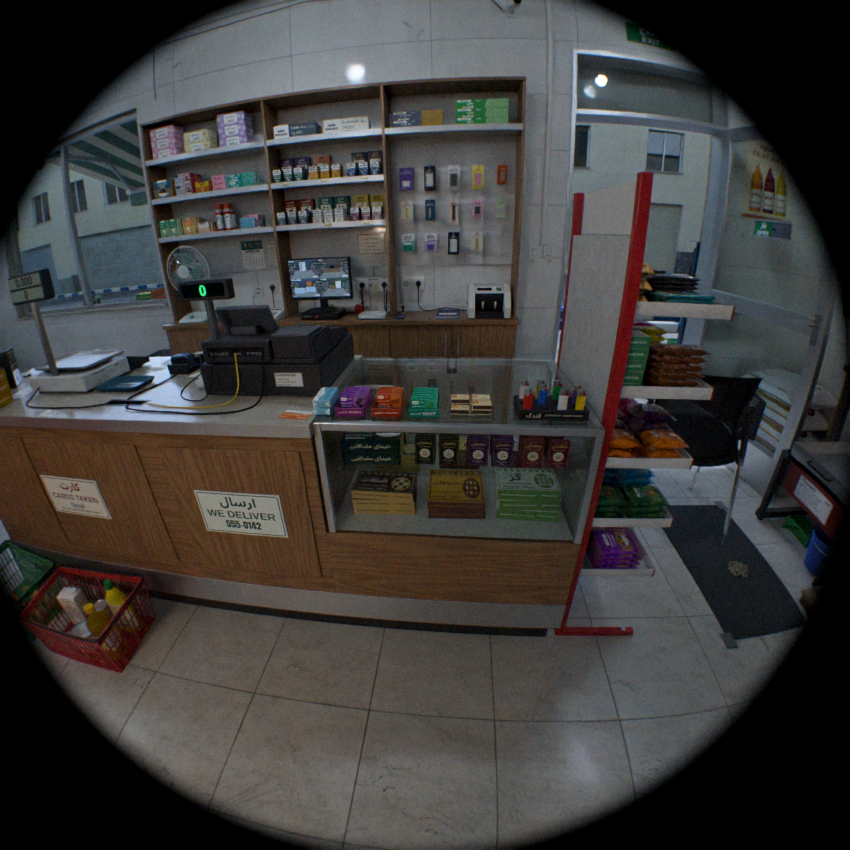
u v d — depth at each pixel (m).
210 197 2.533
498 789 0.944
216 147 2.369
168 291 2.707
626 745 1.012
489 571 1.237
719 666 1.195
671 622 1.395
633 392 1.004
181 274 2.572
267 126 2.231
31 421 1.163
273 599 1.408
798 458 1.599
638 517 1.191
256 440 1.118
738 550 1.690
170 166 2.517
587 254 1.162
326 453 1.133
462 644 1.385
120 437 1.174
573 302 1.316
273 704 1.183
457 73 2.162
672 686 1.163
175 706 1.149
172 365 1.479
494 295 2.466
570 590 1.288
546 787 0.935
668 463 1.079
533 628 1.378
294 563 1.308
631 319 0.904
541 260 2.579
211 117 2.319
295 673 1.288
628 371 1.000
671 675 1.200
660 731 1.031
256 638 1.413
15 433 1.236
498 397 2.662
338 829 0.849
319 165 2.406
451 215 2.471
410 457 1.512
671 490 2.165
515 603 1.288
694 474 2.112
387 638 1.417
